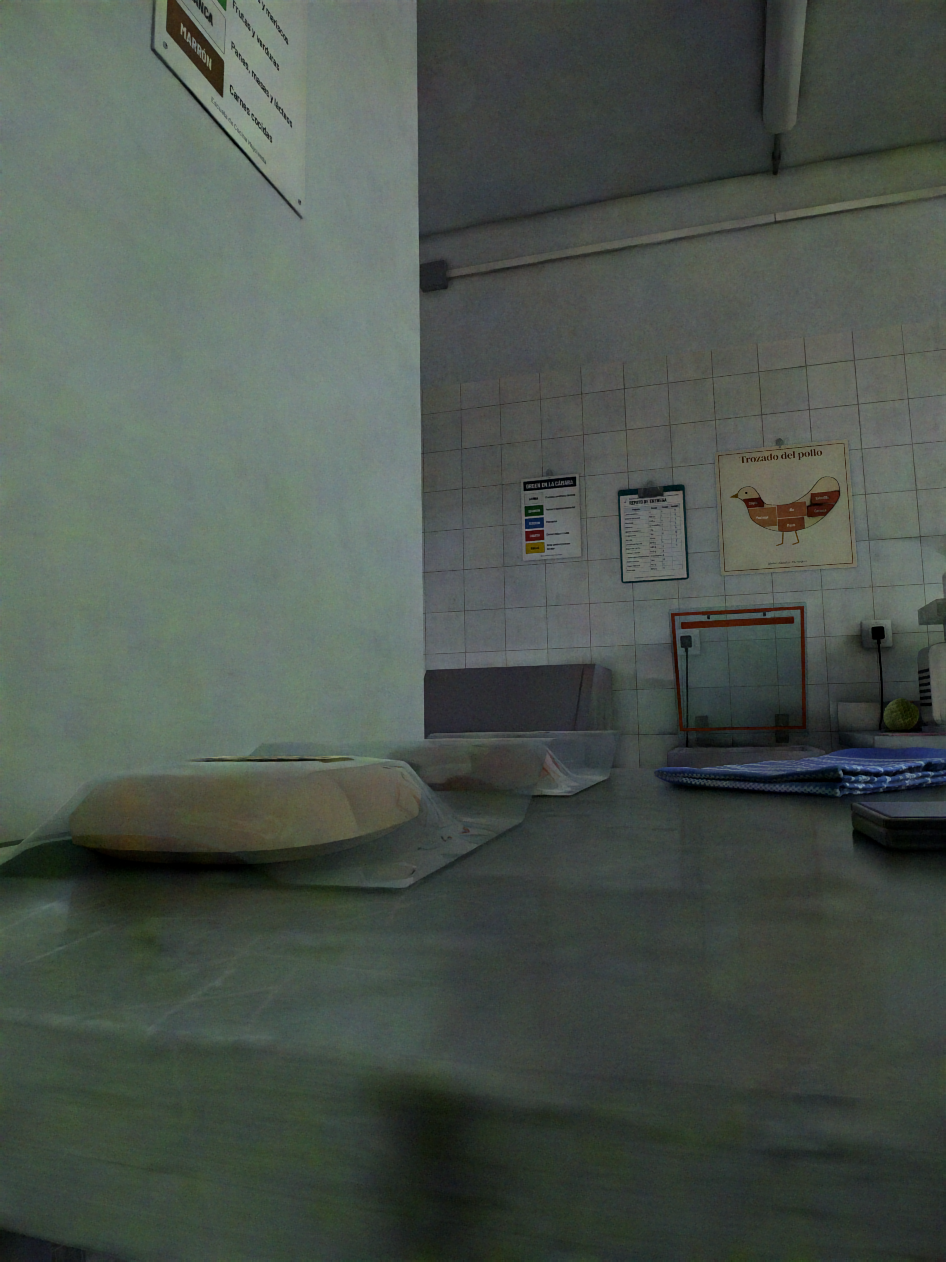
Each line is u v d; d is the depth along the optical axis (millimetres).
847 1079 118
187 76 584
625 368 2952
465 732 2406
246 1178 134
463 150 2749
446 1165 124
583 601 2915
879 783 551
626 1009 151
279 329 704
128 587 510
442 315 3185
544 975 172
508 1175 122
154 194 550
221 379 617
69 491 467
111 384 503
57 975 176
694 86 2472
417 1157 126
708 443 2841
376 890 265
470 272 3148
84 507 478
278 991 165
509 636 2981
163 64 564
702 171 2871
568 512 2956
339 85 843
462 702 2509
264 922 223
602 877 279
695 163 2828
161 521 544
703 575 2803
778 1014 146
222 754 596
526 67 2392
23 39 444
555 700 2425
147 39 548
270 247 695
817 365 2759
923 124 2631
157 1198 138
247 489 645
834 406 2731
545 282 3074
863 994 155
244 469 642
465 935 207
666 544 2842
